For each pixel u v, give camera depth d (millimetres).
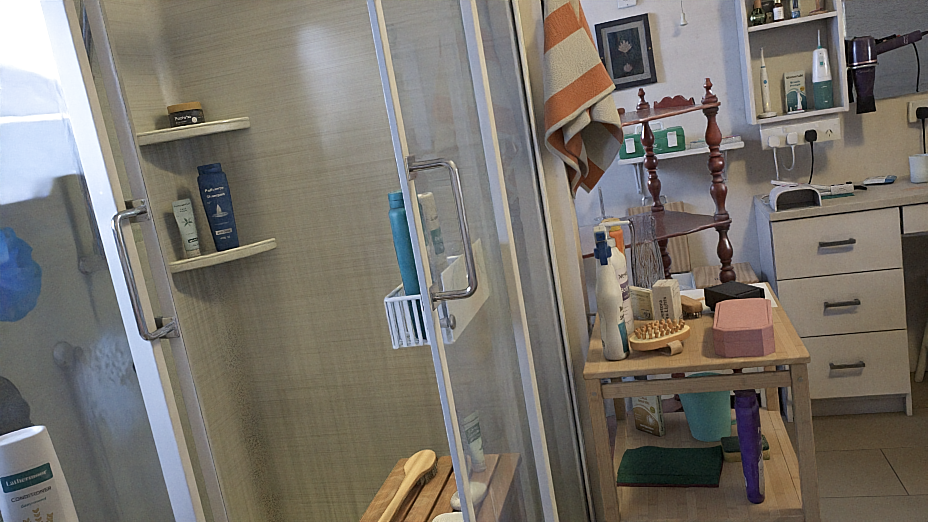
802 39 2930
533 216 1864
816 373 2784
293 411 2149
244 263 2081
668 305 1620
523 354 1412
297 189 1996
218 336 2108
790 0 2848
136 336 1077
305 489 2198
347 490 2165
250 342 2132
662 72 3084
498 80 1811
